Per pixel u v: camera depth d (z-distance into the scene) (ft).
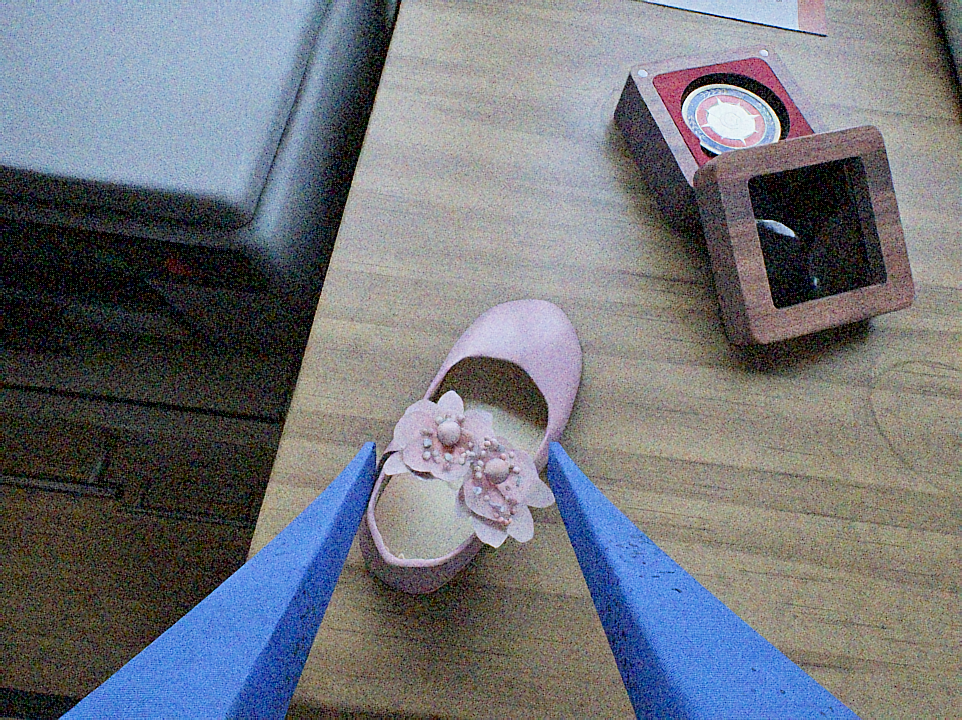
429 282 0.805
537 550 0.666
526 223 0.859
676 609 0.302
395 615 0.627
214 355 1.217
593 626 0.637
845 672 0.636
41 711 2.185
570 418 0.736
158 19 0.834
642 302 0.816
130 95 0.771
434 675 0.606
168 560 2.818
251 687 0.253
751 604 0.658
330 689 0.595
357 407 0.722
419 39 1.007
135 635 2.678
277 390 1.195
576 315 0.799
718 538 0.686
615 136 0.945
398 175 0.879
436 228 0.843
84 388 1.168
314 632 0.357
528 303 0.720
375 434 0.709
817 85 1.029
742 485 0.715
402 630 0.622
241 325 1.063
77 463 1.943
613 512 0.427
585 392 0.752
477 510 0.527
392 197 0.861
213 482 2.002
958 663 0.649
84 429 1.222
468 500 0.527
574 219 0.868
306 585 0.339
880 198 0.774
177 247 0.792
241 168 0.738
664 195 0.863
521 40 1.024
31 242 0.821
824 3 1.128
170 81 0.787
